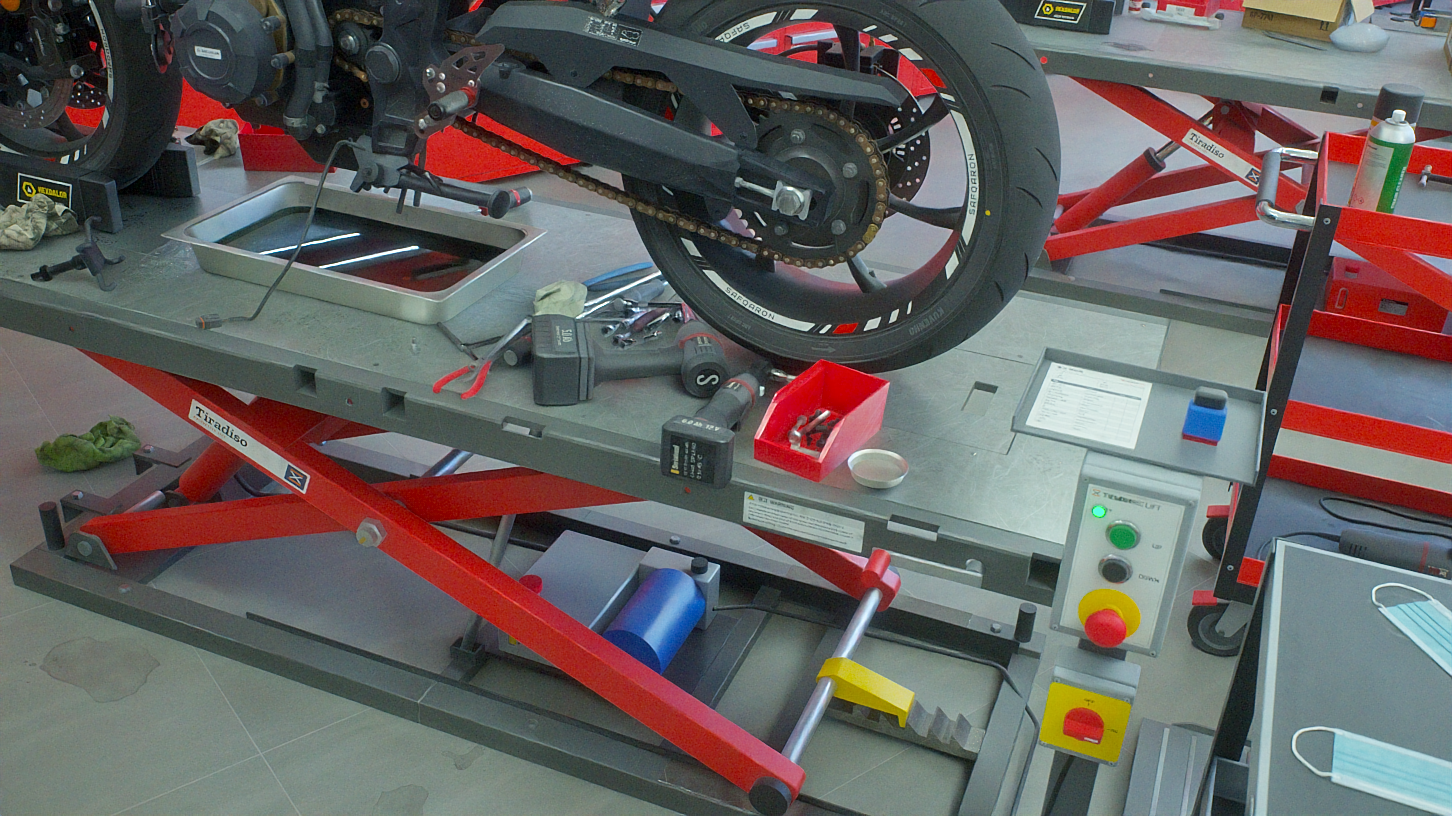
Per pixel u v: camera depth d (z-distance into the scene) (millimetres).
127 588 2490
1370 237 2089
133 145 2297
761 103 1753
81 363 3349
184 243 2306
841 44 1792
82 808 2101
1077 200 4344
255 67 1891
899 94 1678
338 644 2379
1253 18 3896
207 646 2426
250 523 2376
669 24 1791
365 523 2144
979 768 2217
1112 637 1305
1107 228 3919
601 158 1838
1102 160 5092
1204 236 4309
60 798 2117
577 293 2084
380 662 2357
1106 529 1291
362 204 2371
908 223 4434
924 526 1673
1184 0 4126
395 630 2509
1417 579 1312
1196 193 4817
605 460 1800
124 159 2316
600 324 2107
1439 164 2380
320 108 1981
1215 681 2489
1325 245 2116
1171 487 1260
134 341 2047
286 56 1913
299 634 2408
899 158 1927
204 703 2317
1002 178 1705
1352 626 1242
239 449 2202
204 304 2105
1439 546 2442
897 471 1745
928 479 1753
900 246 4257
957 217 1833
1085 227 4420
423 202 2524
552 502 2085
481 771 2208
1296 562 1328
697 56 1744
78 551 2563
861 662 2490
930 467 1779
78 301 2097
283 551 2708
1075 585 1334
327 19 1954
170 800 2123
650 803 2164
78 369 3322
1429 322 3791
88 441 2923
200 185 2547
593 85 1895
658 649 2295
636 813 2144
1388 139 2061
